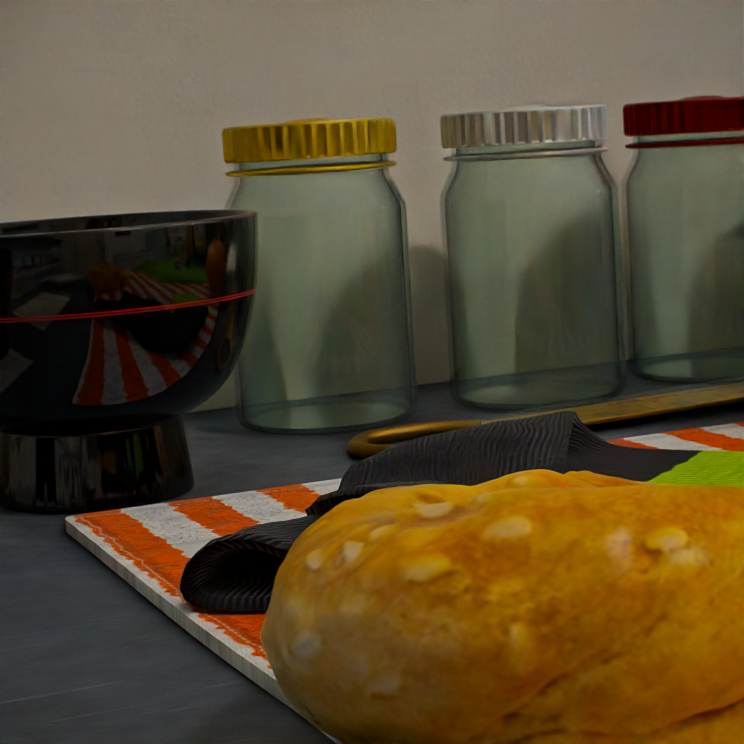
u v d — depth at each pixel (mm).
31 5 730
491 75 812
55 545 524
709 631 274
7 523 559
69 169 744
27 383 541
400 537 286
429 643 276
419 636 277
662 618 273
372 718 285
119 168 752
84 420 553
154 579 458
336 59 783
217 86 764
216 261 553
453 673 275
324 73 781
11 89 731
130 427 569
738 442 596
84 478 565
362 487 451
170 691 377
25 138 735
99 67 744
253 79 770
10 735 354
